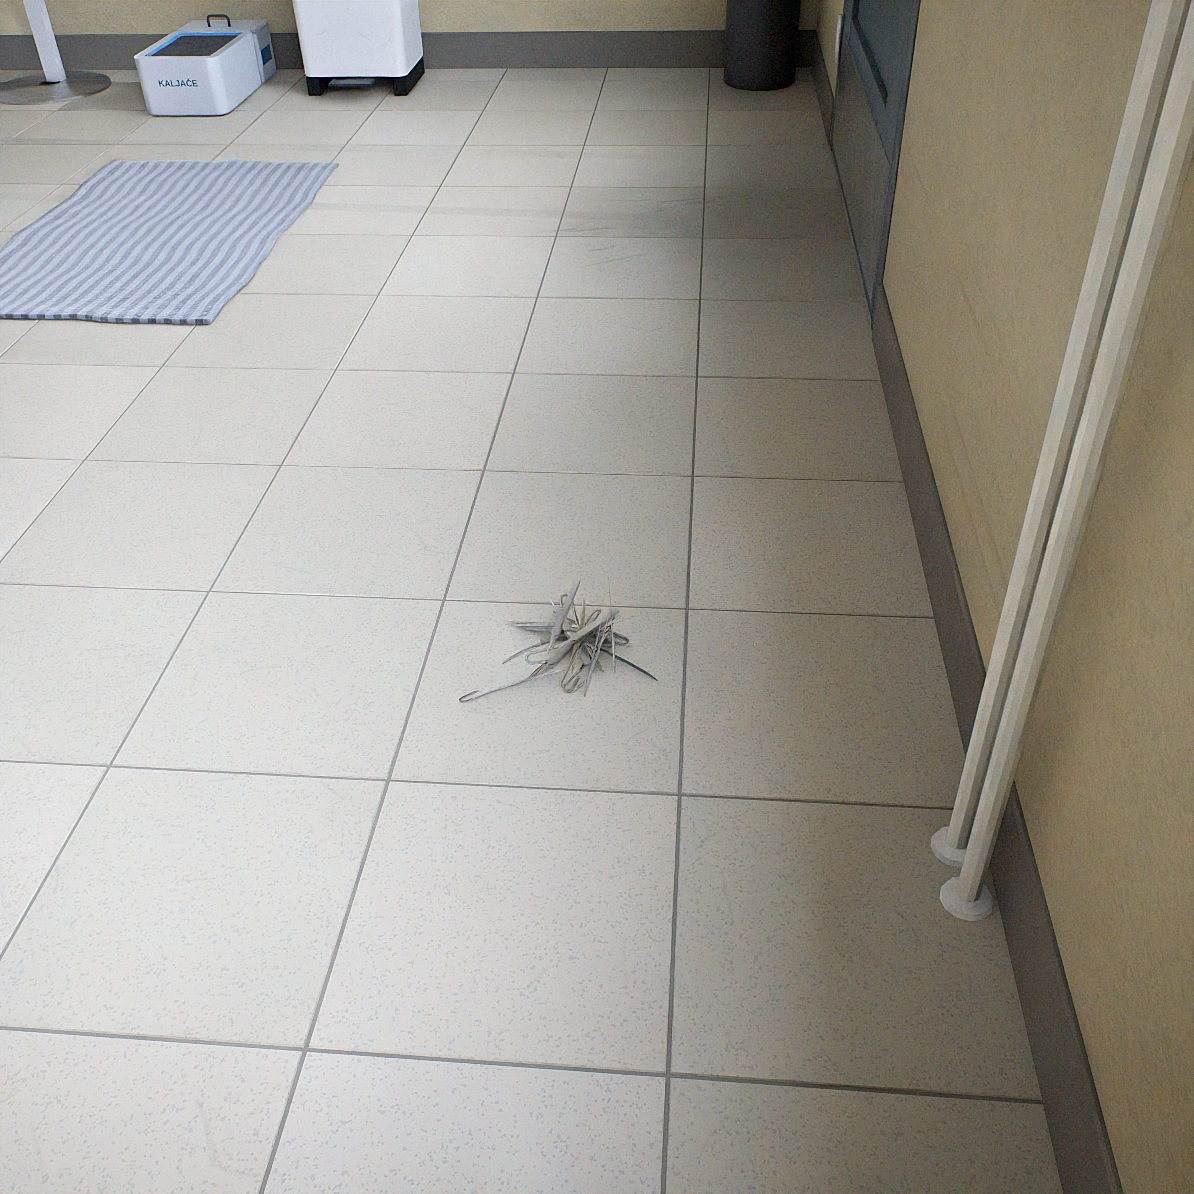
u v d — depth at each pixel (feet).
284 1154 2.915
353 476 5.447
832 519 5.068
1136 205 2.358
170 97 10.138
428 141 9.518
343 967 3.340
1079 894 2.814
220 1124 2.981
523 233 7.842
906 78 5.659
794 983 3.263
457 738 4.062
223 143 9.614
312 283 7.262
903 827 3.696
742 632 4.478
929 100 5.104
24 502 5.340
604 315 6.783
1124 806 2.545
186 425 5.873
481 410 5.918
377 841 3.705
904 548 4.885
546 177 8.738
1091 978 2.711
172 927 3.464
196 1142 2.945
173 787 3.913
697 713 4.130
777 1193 2.809
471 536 5.036
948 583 4.284
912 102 5.533
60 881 3.611
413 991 3.272
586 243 7.672
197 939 3.428
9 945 3.429
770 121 9.717
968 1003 3.200
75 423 5.918
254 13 11.225
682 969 3.307
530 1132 2.944
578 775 3.909
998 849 3.474
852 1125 2.937
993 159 3.920
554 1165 2.876
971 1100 2.981
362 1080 3.066
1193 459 2.254
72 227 8.089
